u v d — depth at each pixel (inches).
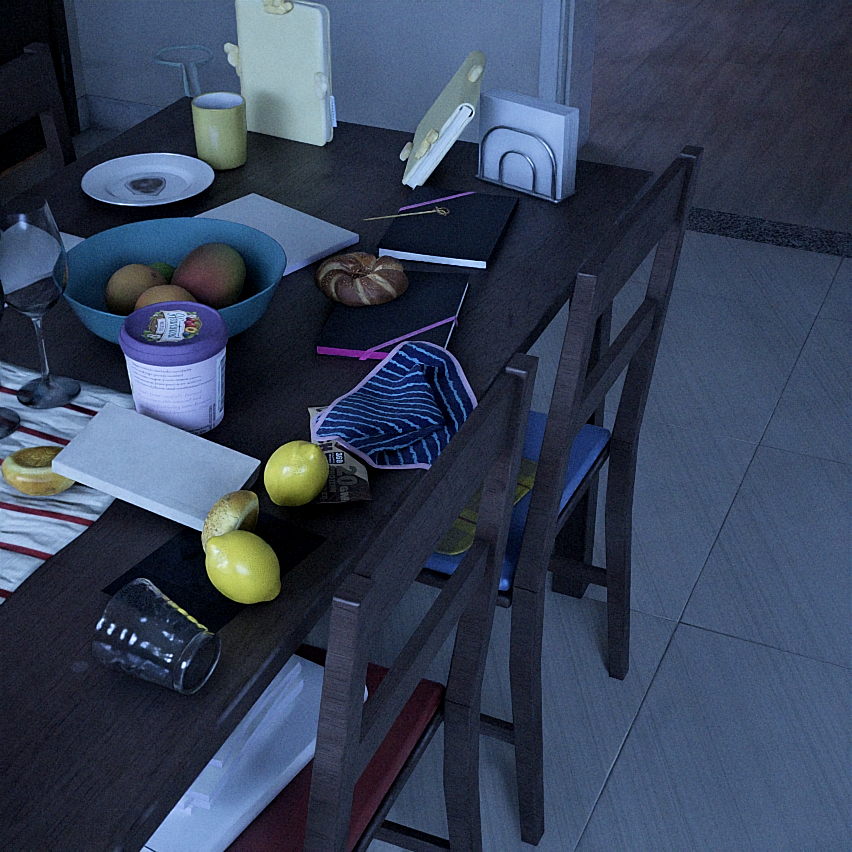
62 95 168.59
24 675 48.52
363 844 59.16
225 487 56.30
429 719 64.61
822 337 130.16
